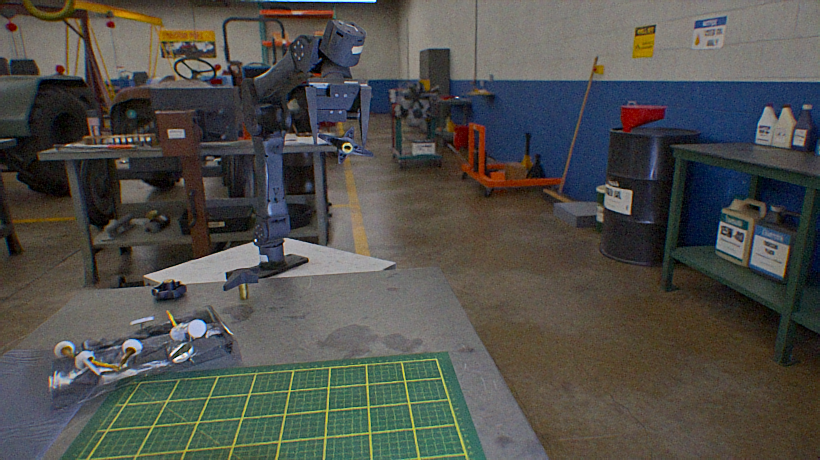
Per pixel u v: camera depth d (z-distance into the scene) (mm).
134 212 3783
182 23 17736
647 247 3505
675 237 3048
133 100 4460
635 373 2261
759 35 3034
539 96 6338
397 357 758
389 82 19421
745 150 2713
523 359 2383
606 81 4767
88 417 632
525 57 6723
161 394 673
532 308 2909
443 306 933
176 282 1009
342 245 4039
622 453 1781
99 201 4543
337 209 5158
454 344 799
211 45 18058
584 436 1867
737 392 2118
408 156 7368
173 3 17531
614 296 3058
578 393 2122
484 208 5148
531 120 6639
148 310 926
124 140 3425
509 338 2576
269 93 1147
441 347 791
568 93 5551
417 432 597
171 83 4612
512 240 4128
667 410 2008
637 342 2526
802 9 2747
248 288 1020
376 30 18860
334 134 3859
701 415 1976
